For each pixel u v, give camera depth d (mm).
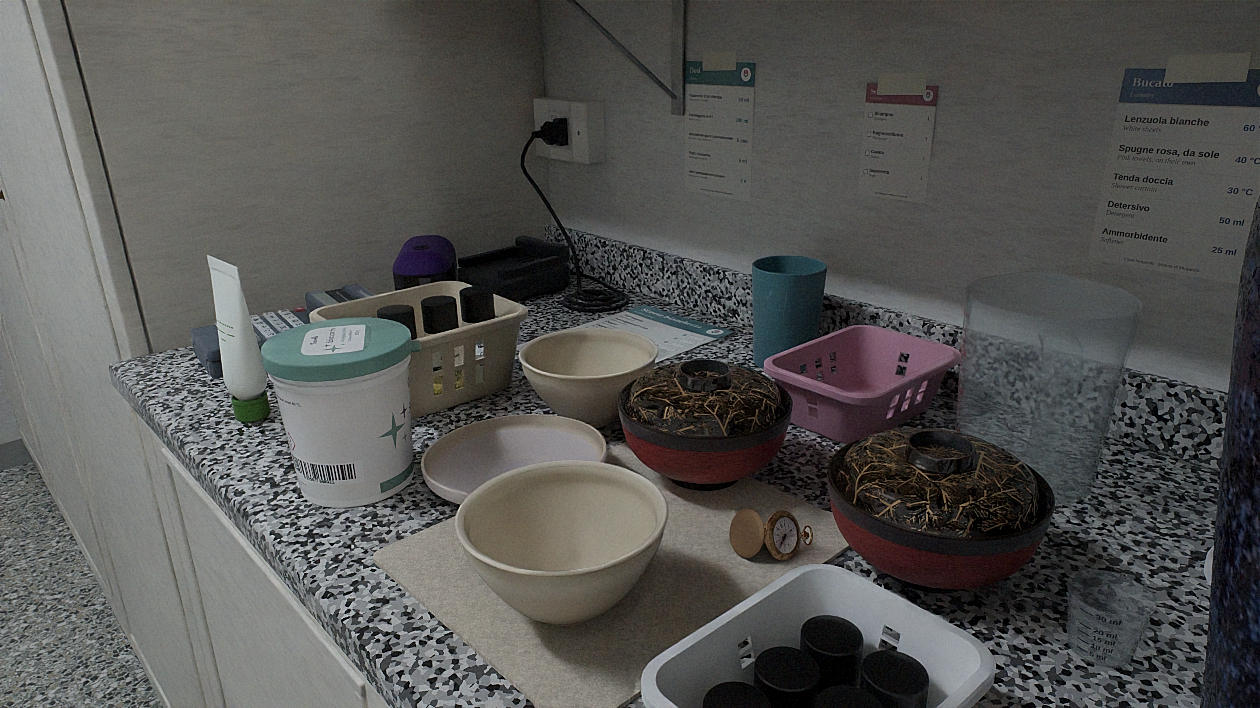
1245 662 342
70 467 1731
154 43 877
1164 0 630
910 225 825
